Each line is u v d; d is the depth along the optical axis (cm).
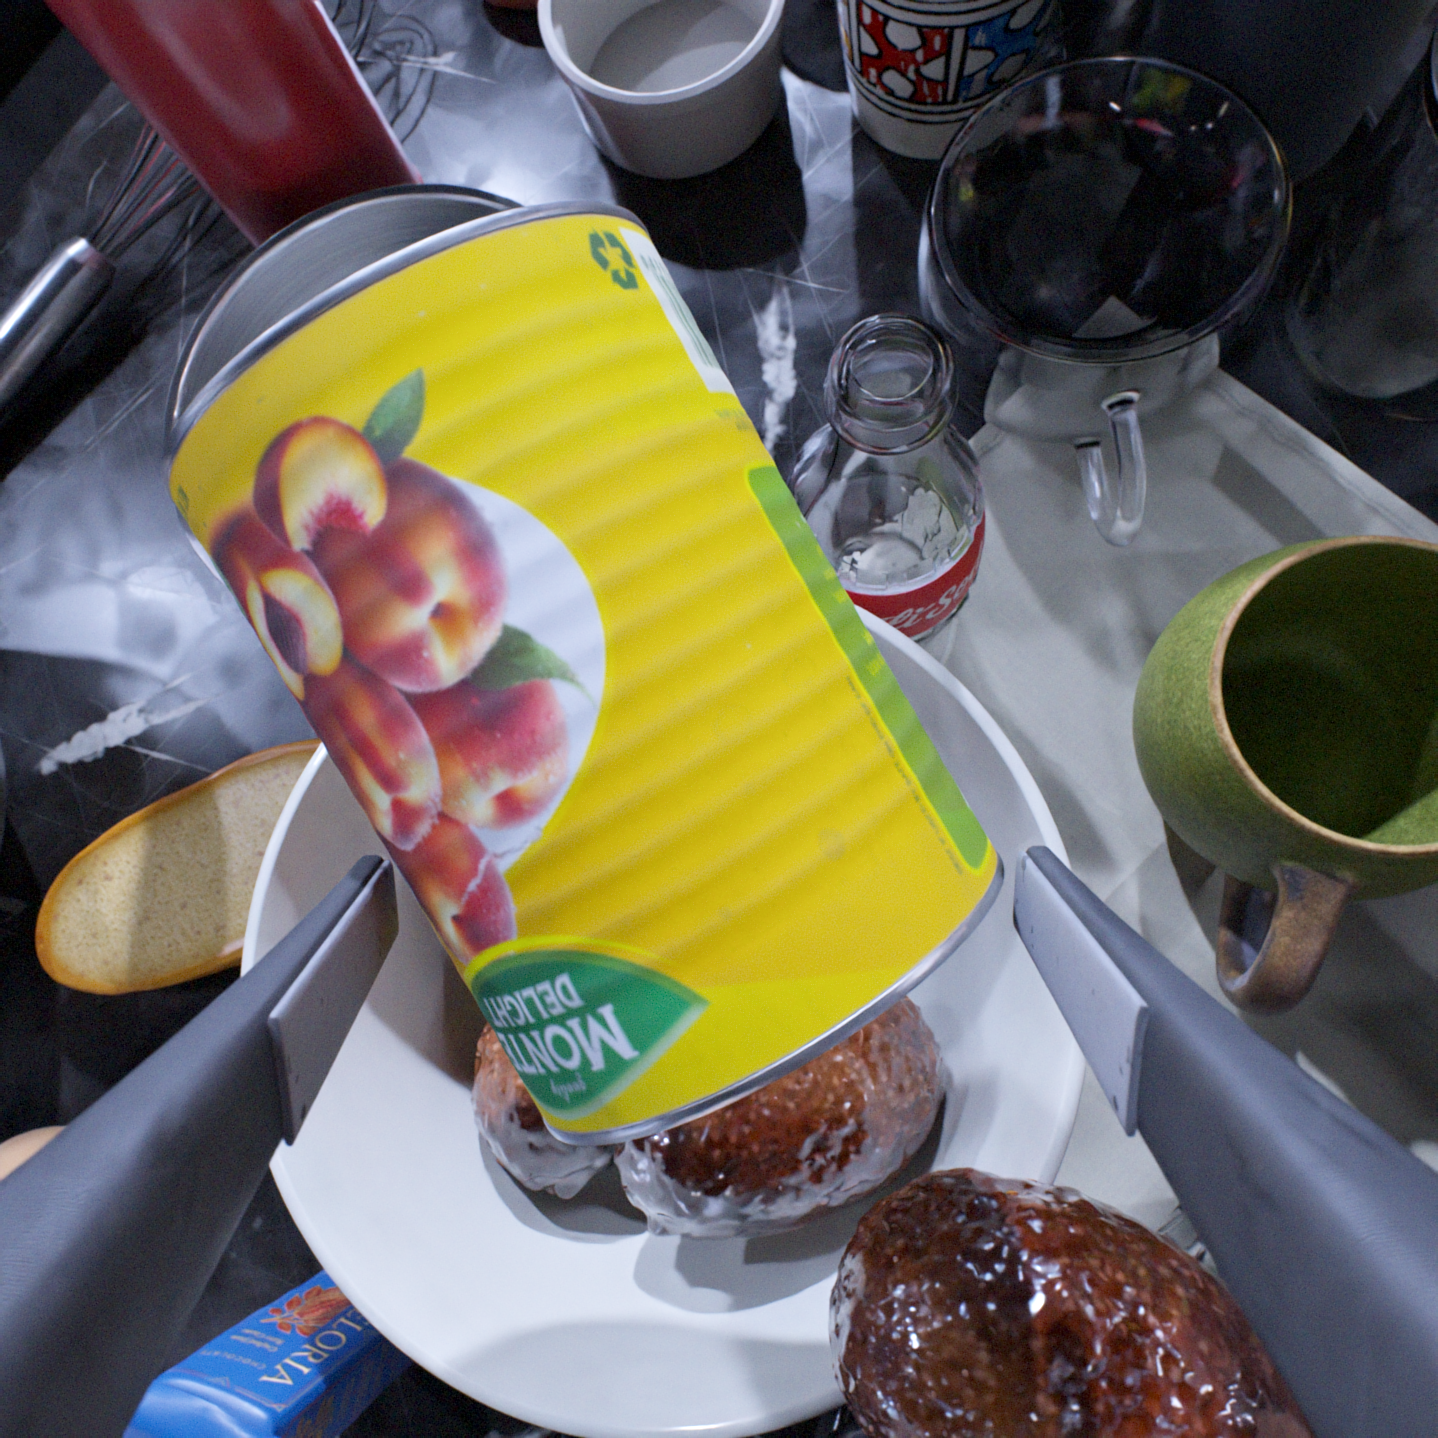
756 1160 25.2
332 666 13.6
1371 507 35.9
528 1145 28.1
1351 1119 9.2
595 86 37.9
